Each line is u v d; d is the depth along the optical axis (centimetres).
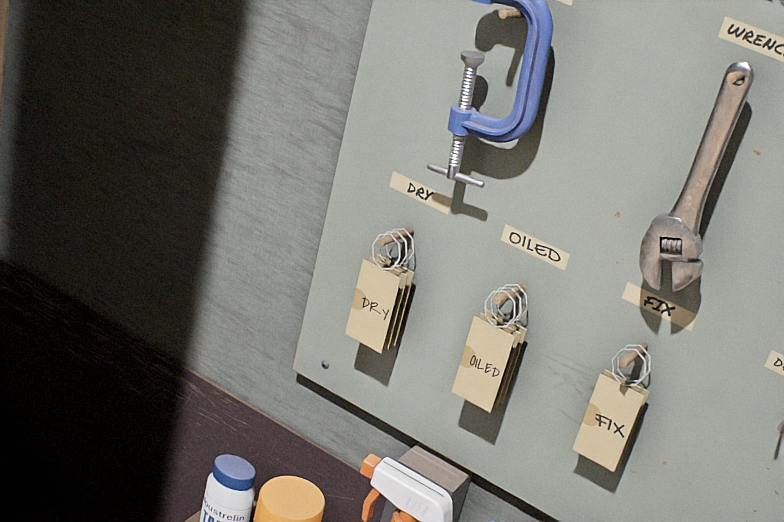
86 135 144.9
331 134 125.9
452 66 113.7
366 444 137.3
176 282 144.9
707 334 108.9
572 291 114.7
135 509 162.0
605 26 104.6
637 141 106.4
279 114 128.6
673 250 103.4
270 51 126.6
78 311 155.1
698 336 109.4
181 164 138.3
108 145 143.5
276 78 127.3
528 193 113.8
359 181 123.6
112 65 139.0
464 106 110.1
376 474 113.0
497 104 112.5
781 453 108.8
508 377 119.7
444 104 115.5
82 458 164.5
